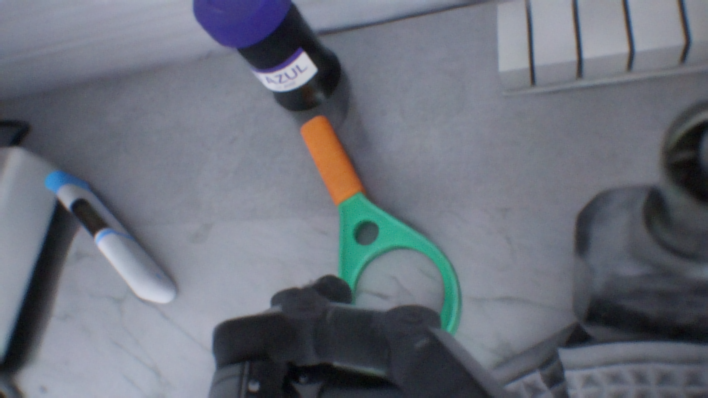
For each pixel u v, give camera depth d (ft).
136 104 1.287
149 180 1.163
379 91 1.008
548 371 0.690
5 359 1.119
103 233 1.011
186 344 0.942
